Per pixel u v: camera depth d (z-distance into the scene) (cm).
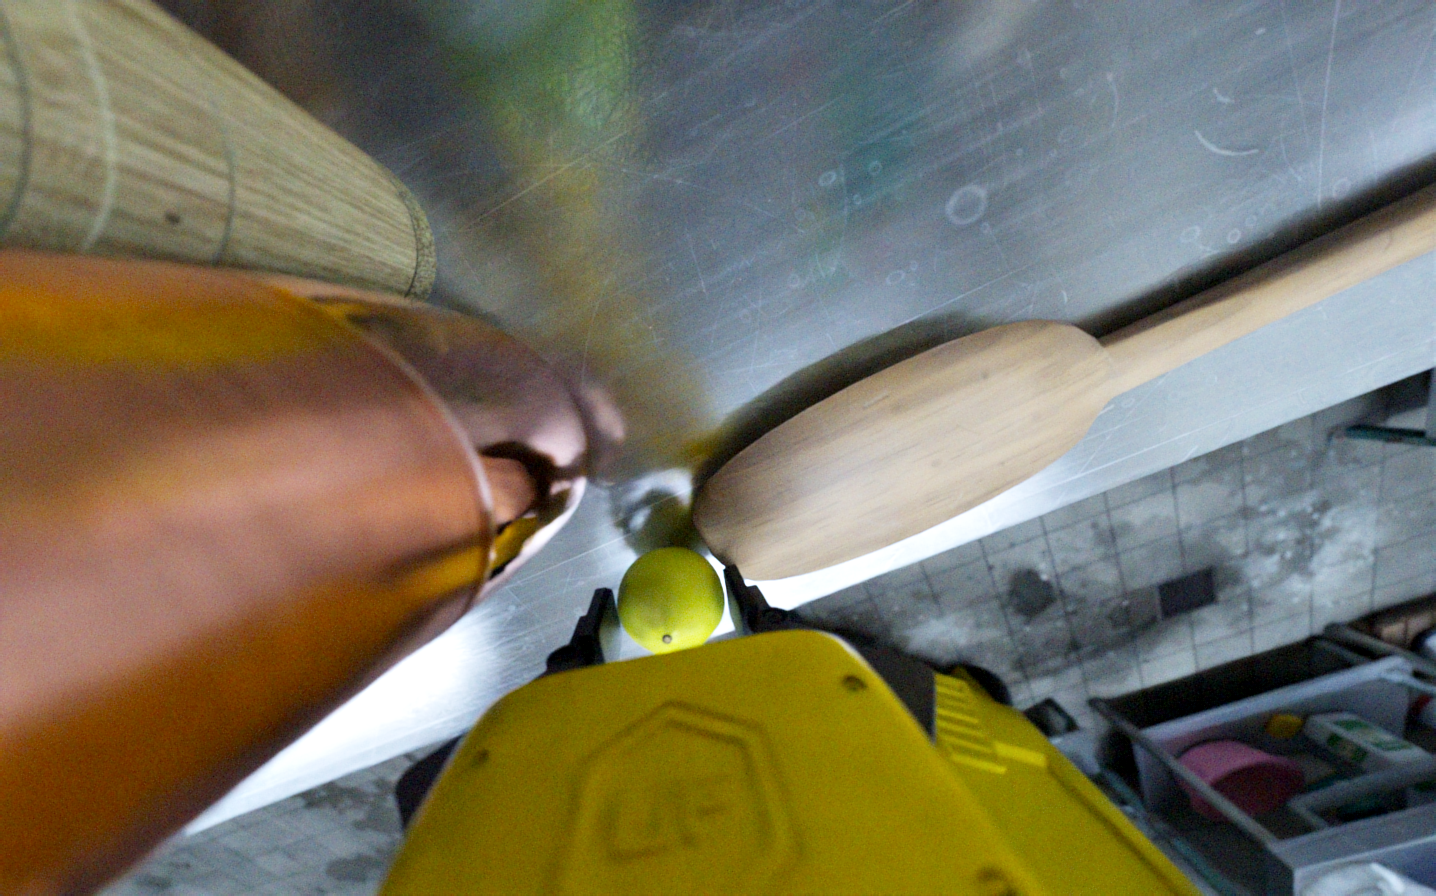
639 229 15.1
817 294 16.0
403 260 13.7
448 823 6.0
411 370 7.2
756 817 5.4
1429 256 15.8
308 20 12.9
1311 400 17.8
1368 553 116.2
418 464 6.5
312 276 11.2
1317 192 14.9
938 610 121.6
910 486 16.0
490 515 8.2
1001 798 75.8
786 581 20.9
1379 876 91.5
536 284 15.7
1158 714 139.1
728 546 17.1
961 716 92.8
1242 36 13.3
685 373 17.0
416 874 5.3
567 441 12.1
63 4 5.8
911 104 13.9
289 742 5.3
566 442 12.0
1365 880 91.5
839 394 15.0
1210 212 15.1
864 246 15.4
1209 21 13.1
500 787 6.4
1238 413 18.0
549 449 10.7
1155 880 70.2
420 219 14.4
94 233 6.9
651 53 13.3
